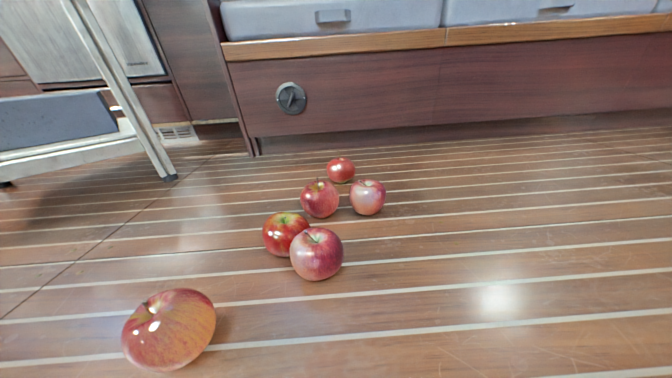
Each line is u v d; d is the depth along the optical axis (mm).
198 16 773
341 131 795
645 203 434
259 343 254
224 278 337
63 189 660
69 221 504
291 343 252
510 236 378
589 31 632
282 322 273
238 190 586
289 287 317
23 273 372
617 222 392
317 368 230
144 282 340
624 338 236
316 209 418
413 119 750
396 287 306
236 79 661
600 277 301
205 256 381
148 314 223
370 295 298
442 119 755
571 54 668
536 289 291
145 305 210
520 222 408
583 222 398
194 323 222
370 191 411
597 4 622
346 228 423
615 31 635
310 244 294
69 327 284
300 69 655
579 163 603
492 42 636
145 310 224
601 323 251
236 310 291
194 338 219
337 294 302
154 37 798
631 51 671
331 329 263
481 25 614
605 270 310
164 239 427
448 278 314
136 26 768
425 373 220
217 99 918
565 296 280
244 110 709
